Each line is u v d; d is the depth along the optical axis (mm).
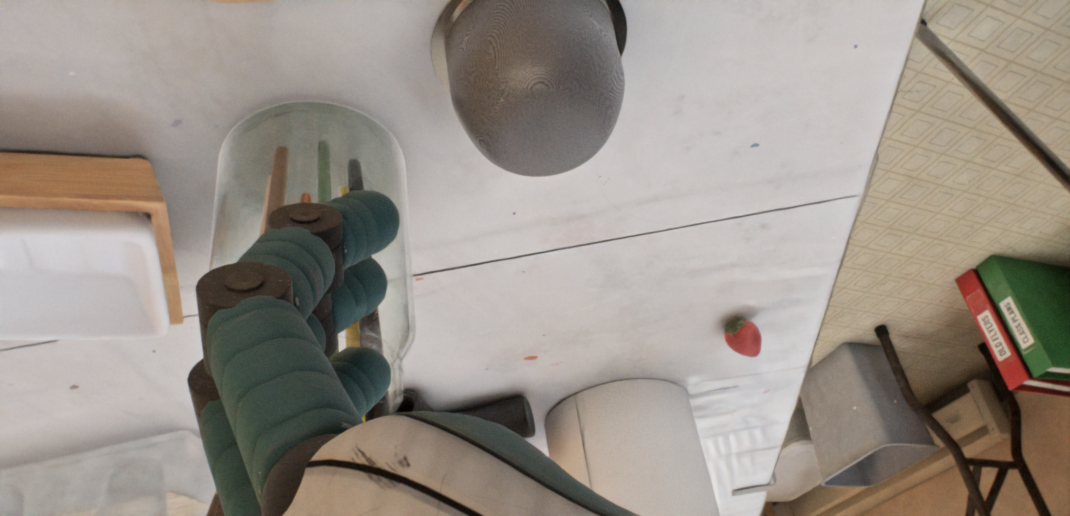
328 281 160
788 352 640
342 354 198
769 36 382
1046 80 1522
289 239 156
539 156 340
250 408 115
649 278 532
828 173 468
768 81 405
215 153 397
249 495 128
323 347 177
